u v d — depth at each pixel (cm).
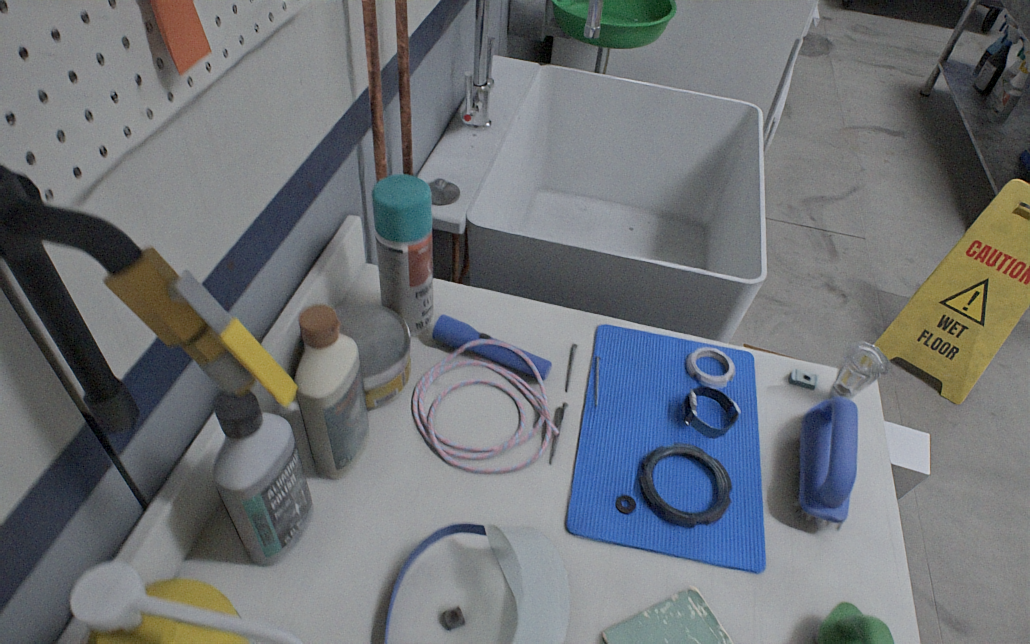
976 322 197.0
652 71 190.8
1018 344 228.0
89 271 48.3
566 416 80.3
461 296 92.6
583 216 165.1
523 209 160.3
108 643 39.2
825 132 316.2
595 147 160.6
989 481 188.6
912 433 147.6
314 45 73.0
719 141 152.9
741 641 63.9
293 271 80.3
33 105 38.3
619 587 66.6
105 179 47.8
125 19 43.6
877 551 71.5
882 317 231.6
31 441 46.4
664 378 85.0
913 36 405.8
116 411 48.2
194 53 48.1
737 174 148.8
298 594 63.6
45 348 46.4
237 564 65.0
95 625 35.9
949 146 317.2
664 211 167.6
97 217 36.1
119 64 43.9
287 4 62.0
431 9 107.1
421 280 81.1
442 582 65.5
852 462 68.9
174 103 50.0
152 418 59.4
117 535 58.1
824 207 273.9
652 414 81.0
